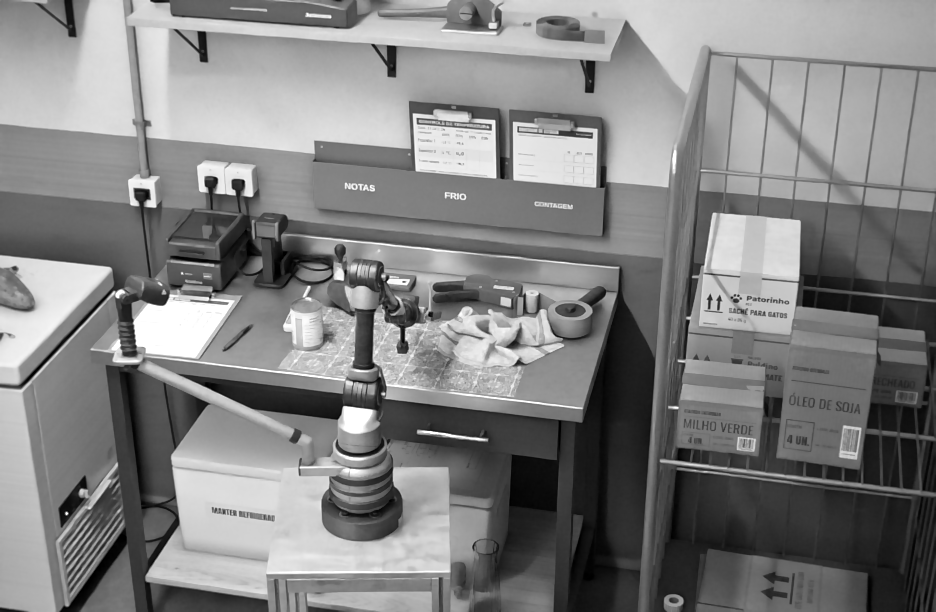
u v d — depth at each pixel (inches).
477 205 153.51
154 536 176.71
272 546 126.61
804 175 145.54
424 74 149.37
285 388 142.69
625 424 162.73
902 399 136.42
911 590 164.39
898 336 139.02
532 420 137.24
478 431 139.08
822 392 125.27
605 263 154.48
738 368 132.97
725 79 142.92
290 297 153.51
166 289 120.28
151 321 148.56
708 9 140.23
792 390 125.87
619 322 157.23
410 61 149.07
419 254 157.89
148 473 180.42
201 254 152.35
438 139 150.64
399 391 138.40
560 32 136.34
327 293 152.16
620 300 156.04
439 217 155.09
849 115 141.88
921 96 139.58
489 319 145.85
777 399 157.29
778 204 147.46
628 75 144.83
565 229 152.58
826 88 141.19
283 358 142.55
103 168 162.42
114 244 166.57
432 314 139.25
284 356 142.89
